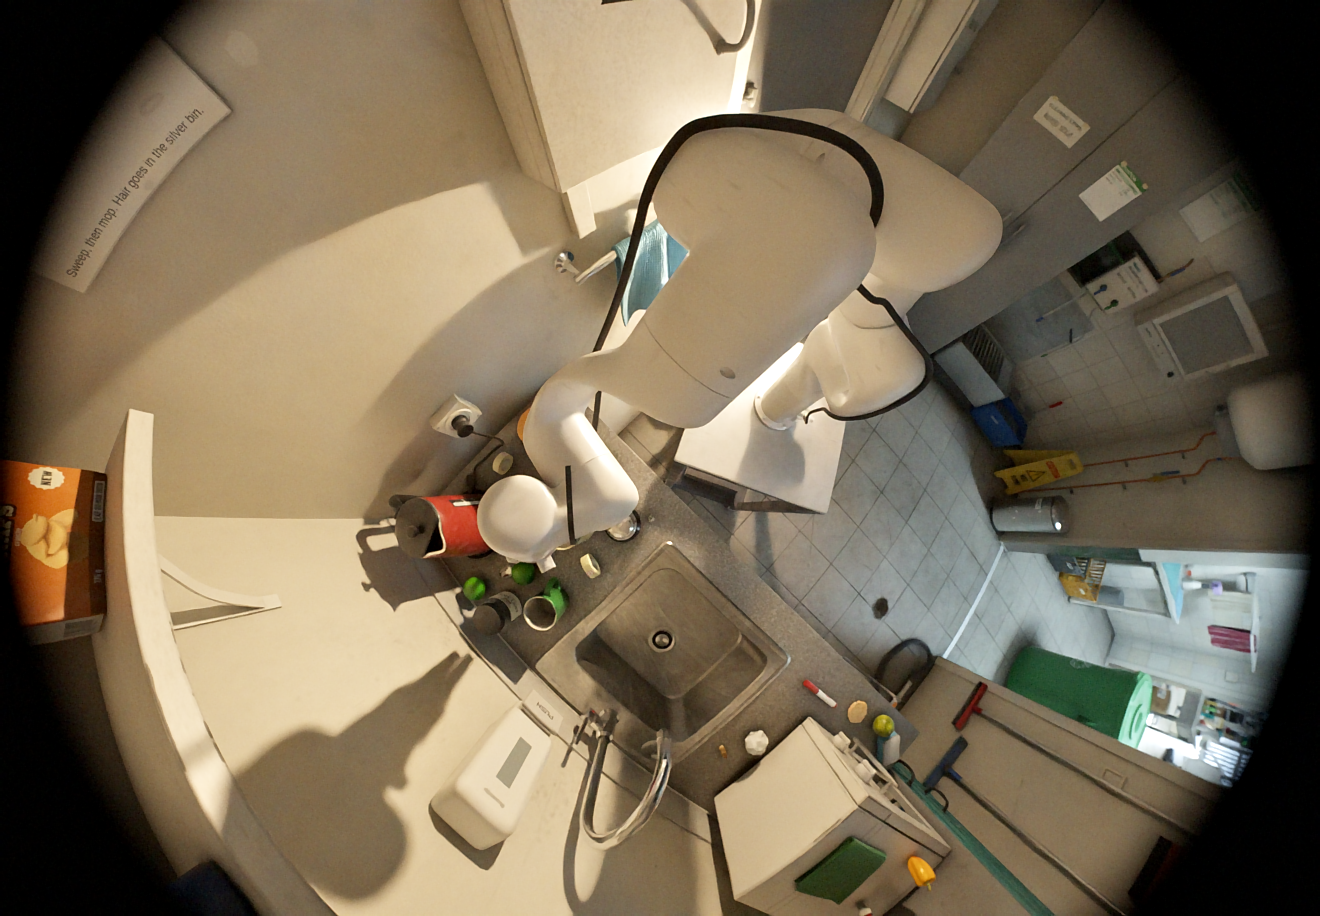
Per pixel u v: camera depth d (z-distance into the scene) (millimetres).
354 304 244
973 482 1567
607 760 487
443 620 495
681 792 513
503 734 317
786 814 355
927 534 1502
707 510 1539
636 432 1618
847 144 89
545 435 251
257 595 205
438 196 233
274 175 99
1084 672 788
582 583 623
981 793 575
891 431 1632
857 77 507
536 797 314
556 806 320
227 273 112
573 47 136
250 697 131
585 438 261
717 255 114
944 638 1361
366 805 149
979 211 87
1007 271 866
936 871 220
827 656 585
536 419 246
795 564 1482
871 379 270
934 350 1545
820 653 587
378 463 442
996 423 1497
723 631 756
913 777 455
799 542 1505
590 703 563
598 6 113
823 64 415
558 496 239
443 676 391
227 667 127
